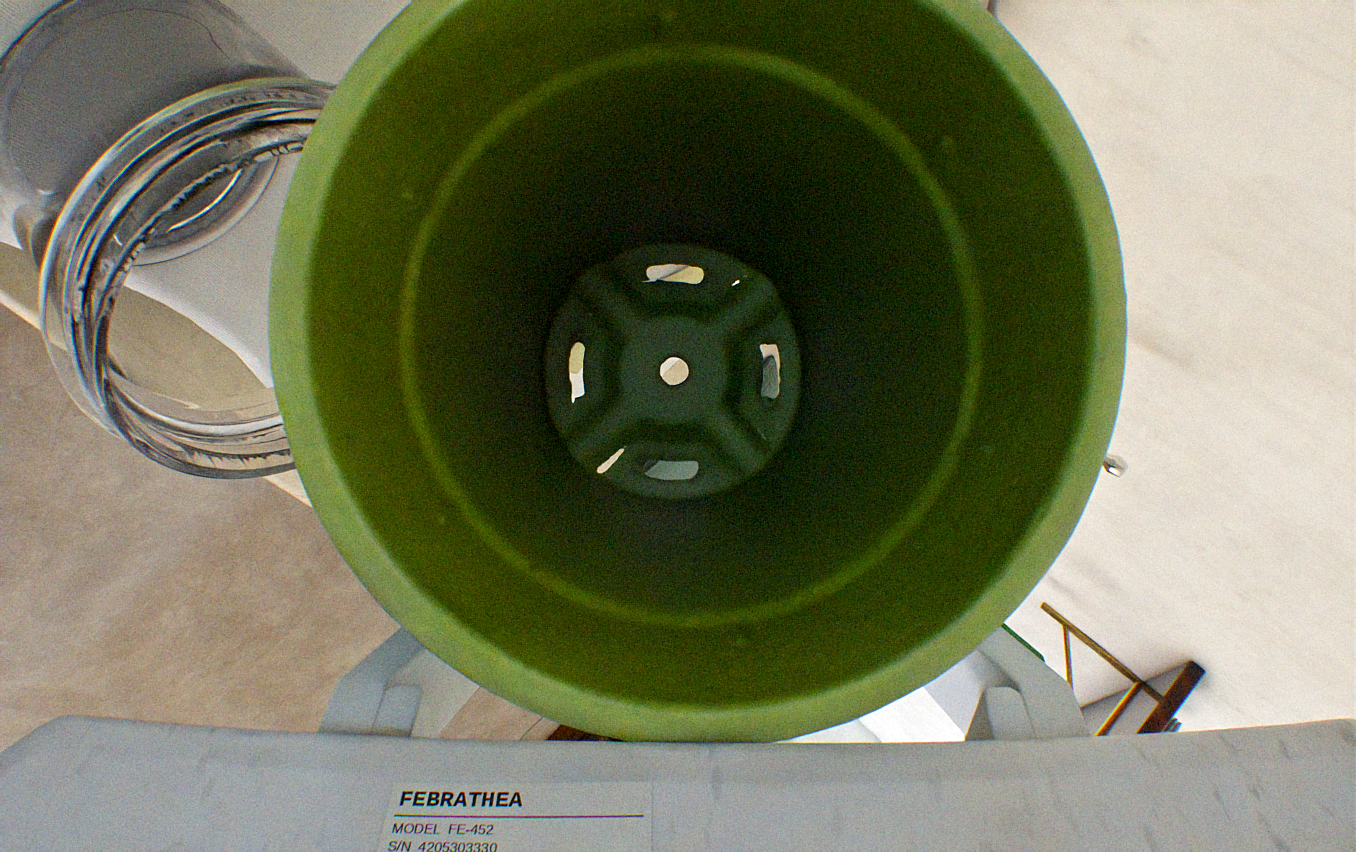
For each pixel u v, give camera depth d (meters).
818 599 0.133
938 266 0.143
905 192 0.143
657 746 0.102
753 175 0.172
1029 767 0.097
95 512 1.294
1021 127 0.114
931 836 0.090
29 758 0.098
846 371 0.187
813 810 0.093
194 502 1.444
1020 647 0.121
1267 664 0.804
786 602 0.134
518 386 0.190
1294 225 0.449
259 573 1.689
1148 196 0.522
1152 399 0.665
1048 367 0.119
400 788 0.096
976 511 0.122
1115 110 0.493
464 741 0.103
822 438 0.190
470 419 0.153
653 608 0.135
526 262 0.178
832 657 0.114
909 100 0.128
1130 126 0.493
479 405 0.160
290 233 0.106
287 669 1.973
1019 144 0.116
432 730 0.121
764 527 0.173
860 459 0.165
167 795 0.095
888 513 0.141
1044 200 0.116
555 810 0.094
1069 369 0.114
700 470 0.215
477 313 0.162
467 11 0.110
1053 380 0.117
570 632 0.120
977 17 0.110
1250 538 0.688
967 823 0.091
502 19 0.115
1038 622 1.230
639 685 0.111
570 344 0.214
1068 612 1.115
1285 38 0.376
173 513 1.422
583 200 0.176
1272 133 0.420
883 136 0.138
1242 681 0.870
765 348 0.569
